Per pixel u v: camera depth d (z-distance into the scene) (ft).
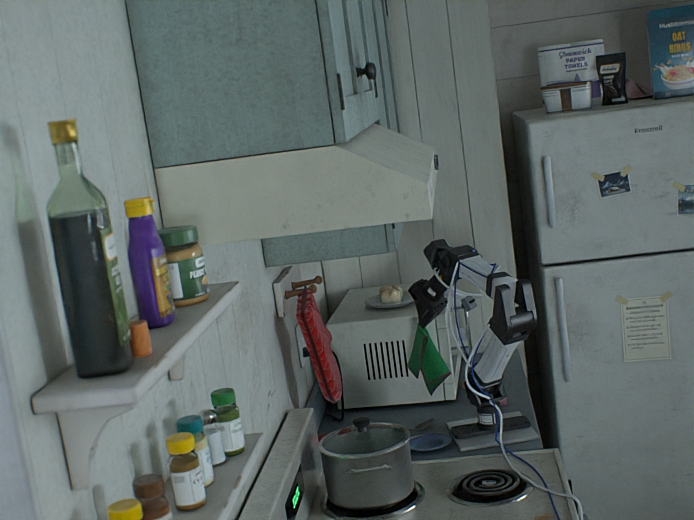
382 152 5.833
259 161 5.282
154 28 5.204
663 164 10.249
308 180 5.275
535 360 13.322
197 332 4.415
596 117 10.227
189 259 4.800
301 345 9.069
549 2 12.447
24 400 3.554
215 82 5.226
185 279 4.799
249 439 5.391
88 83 4.546
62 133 3.613
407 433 7.451
